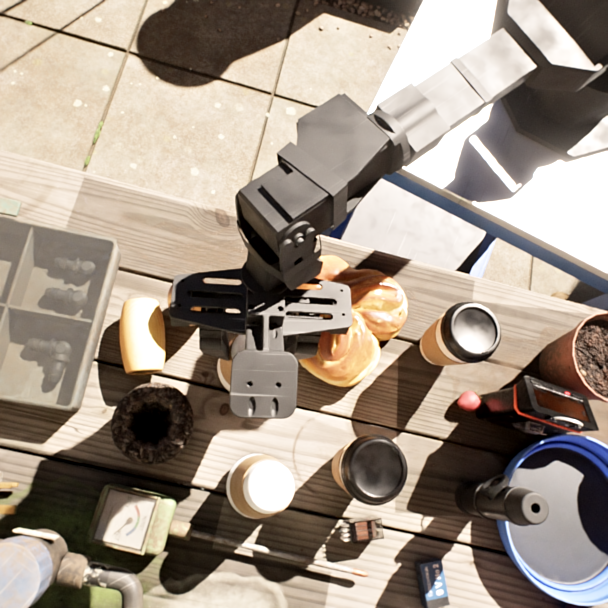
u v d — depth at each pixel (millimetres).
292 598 585
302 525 605
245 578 582
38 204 646
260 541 594
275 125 1697
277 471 513
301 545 600
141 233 659
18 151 1535
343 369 612
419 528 626
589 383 627
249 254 419
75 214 651
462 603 613
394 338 692
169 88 1668
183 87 1677
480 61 421
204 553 581
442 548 625
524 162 757
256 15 1790
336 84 1775
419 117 397
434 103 407
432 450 652
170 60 1692
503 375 692
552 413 558
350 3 1871
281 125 1701
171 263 656
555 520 649
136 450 551
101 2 1701
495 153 753
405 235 1392
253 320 422
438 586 597
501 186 740
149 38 1700
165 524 555
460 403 654
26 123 1560
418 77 763
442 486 643
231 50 1739
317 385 648
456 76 415
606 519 662
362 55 1823
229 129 1668
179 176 1600
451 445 658
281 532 600
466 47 792
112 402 604
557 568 637
